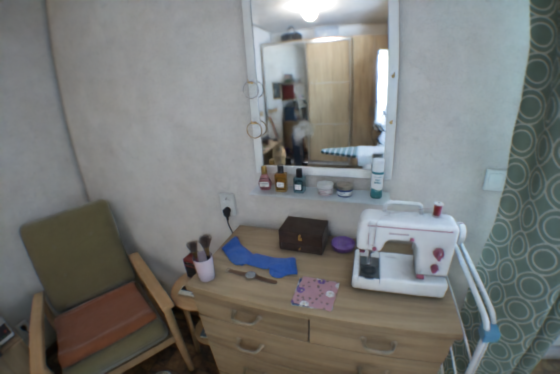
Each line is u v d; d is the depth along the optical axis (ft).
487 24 2.142
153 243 5.235
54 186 4.700
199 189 4.228
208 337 3.241
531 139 1.691
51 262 3.978
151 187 4.603
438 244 2.245
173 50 3.425
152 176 4.487
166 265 5.380
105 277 4.601
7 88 3.556
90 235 4.468
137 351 3.538
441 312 2.202
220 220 4.335
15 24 3.415
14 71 3.618
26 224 3.813
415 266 2.467
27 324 3.990
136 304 4.147
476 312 2.322
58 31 3.995
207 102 3.574
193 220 4.552
